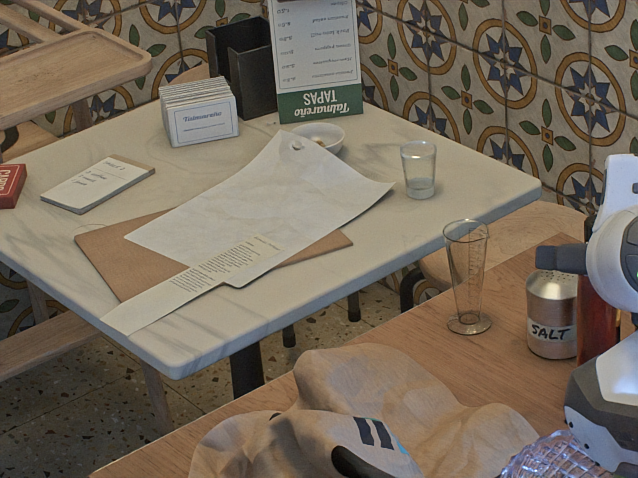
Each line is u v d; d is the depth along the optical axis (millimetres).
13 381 3322
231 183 2349
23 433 3172
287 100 2485
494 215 2258
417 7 3094
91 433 3157
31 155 2480
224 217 2270
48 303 3429
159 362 2010
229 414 1891
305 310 2094
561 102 2878
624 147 2794
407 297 2758
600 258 1353
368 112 2516
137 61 2655
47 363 3367
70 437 3151
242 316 2070
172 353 2012
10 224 2309
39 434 3166
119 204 2333
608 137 2816
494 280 2087
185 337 2040
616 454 1309
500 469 1755
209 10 3419
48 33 2818
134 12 3310
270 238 2213
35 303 3355
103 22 3274
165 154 2450
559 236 2164
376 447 1690
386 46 3213
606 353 1364
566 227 2769
